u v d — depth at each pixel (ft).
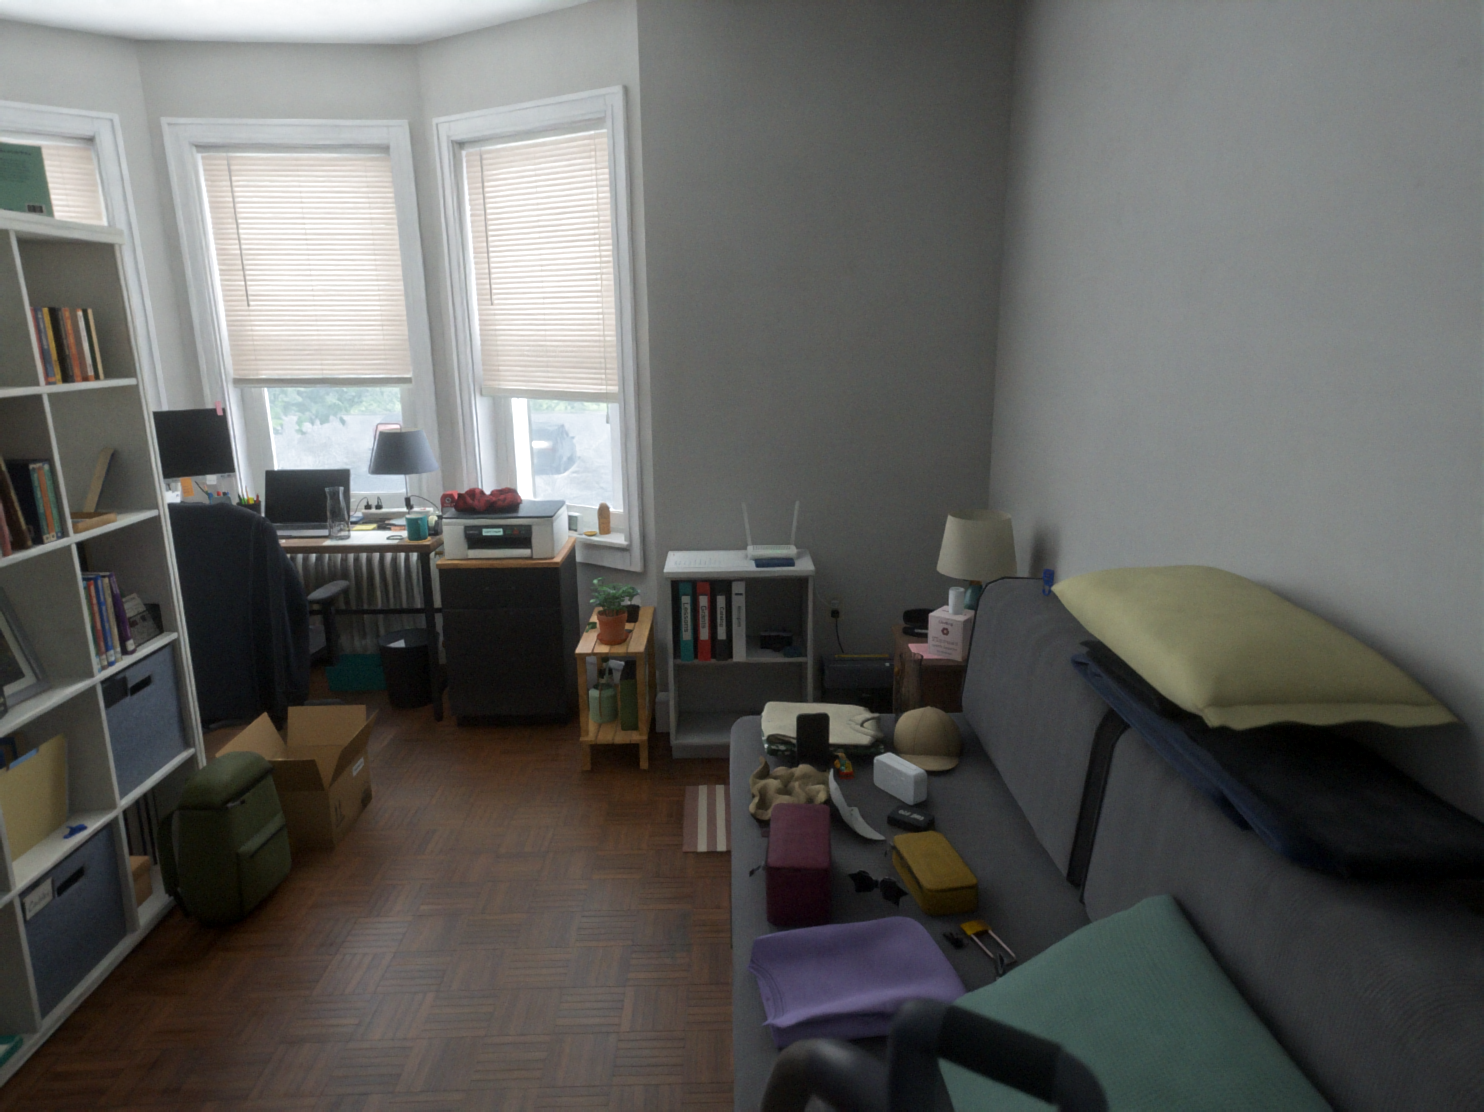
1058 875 6.415
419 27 12.423
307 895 8.954
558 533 12.226
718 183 10.828
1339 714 4.297
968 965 5.540
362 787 10.426
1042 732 6.822
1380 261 4.771
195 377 14.144
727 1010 7.386
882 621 12.077
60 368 7.528
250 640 10.646
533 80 12.151
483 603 11.987
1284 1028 3.971
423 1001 7.544
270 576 10.424
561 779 11.090
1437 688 4.429
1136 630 5.077
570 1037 7.140
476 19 12.091
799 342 11.251
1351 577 4.997
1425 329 4.476
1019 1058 1.933
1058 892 6.228
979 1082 4.319
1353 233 4.968
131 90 13.182
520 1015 7.371
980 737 8.199
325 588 11.445
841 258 11.037
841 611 12.021
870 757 8.118
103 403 8.377
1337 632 4.710
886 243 11.006
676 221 10.917
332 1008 7.496
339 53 13.166
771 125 10.696
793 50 10.524
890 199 10.896
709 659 11.096
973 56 10.567
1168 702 5.092
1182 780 5.010
